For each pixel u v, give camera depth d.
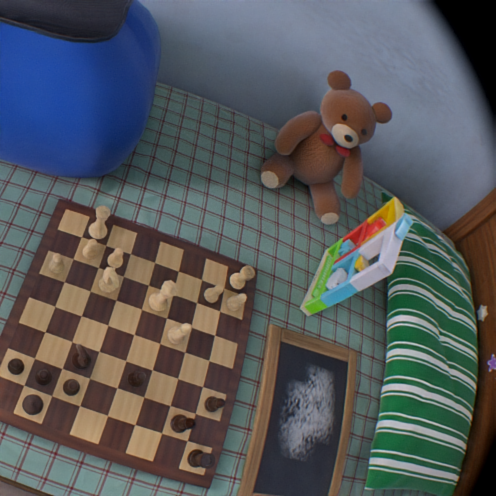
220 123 0.612
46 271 0.492
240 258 0.512
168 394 0.430
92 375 0.441
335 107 0.395
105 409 0.425
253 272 0.451
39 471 0.408
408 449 0.310
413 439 0.311
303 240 0.522
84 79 0.392
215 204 0.546
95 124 0.420
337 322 0.470
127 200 0.548
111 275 0.446
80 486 0.401
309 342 0.452
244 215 0.540
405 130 0.483
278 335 0.458
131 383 0.431
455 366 0.332
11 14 0.571
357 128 0.383
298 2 0.416
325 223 0.519
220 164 0.580
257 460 0.395
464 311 0.359
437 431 0.300
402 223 0.300
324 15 0.407
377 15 0.332
